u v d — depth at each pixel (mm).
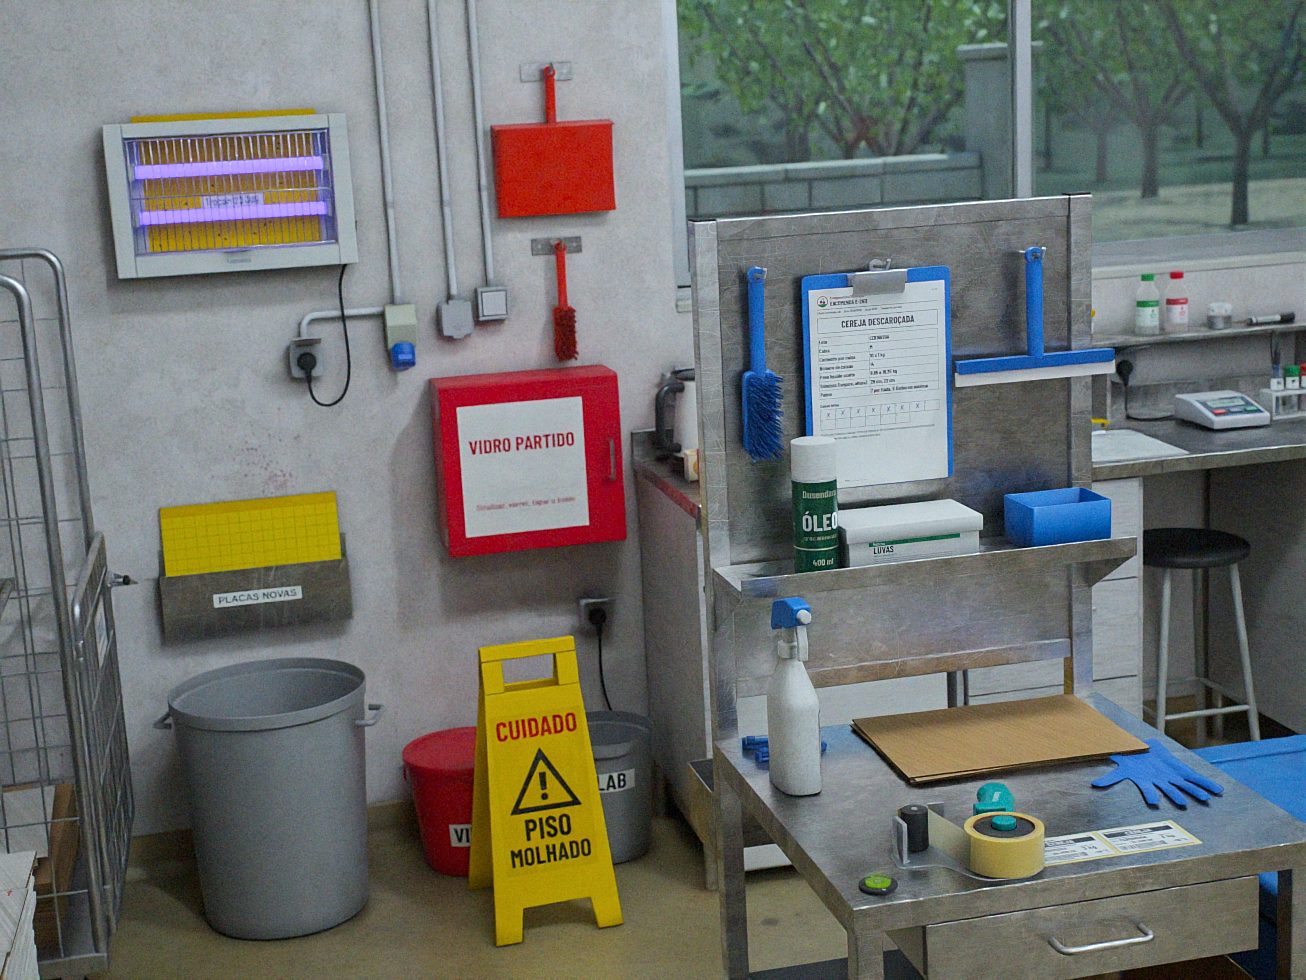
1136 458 4223
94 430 4261
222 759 3980
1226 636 4904
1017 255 2815
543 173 4329
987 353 2834
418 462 4450
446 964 3927
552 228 4420
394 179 4313
